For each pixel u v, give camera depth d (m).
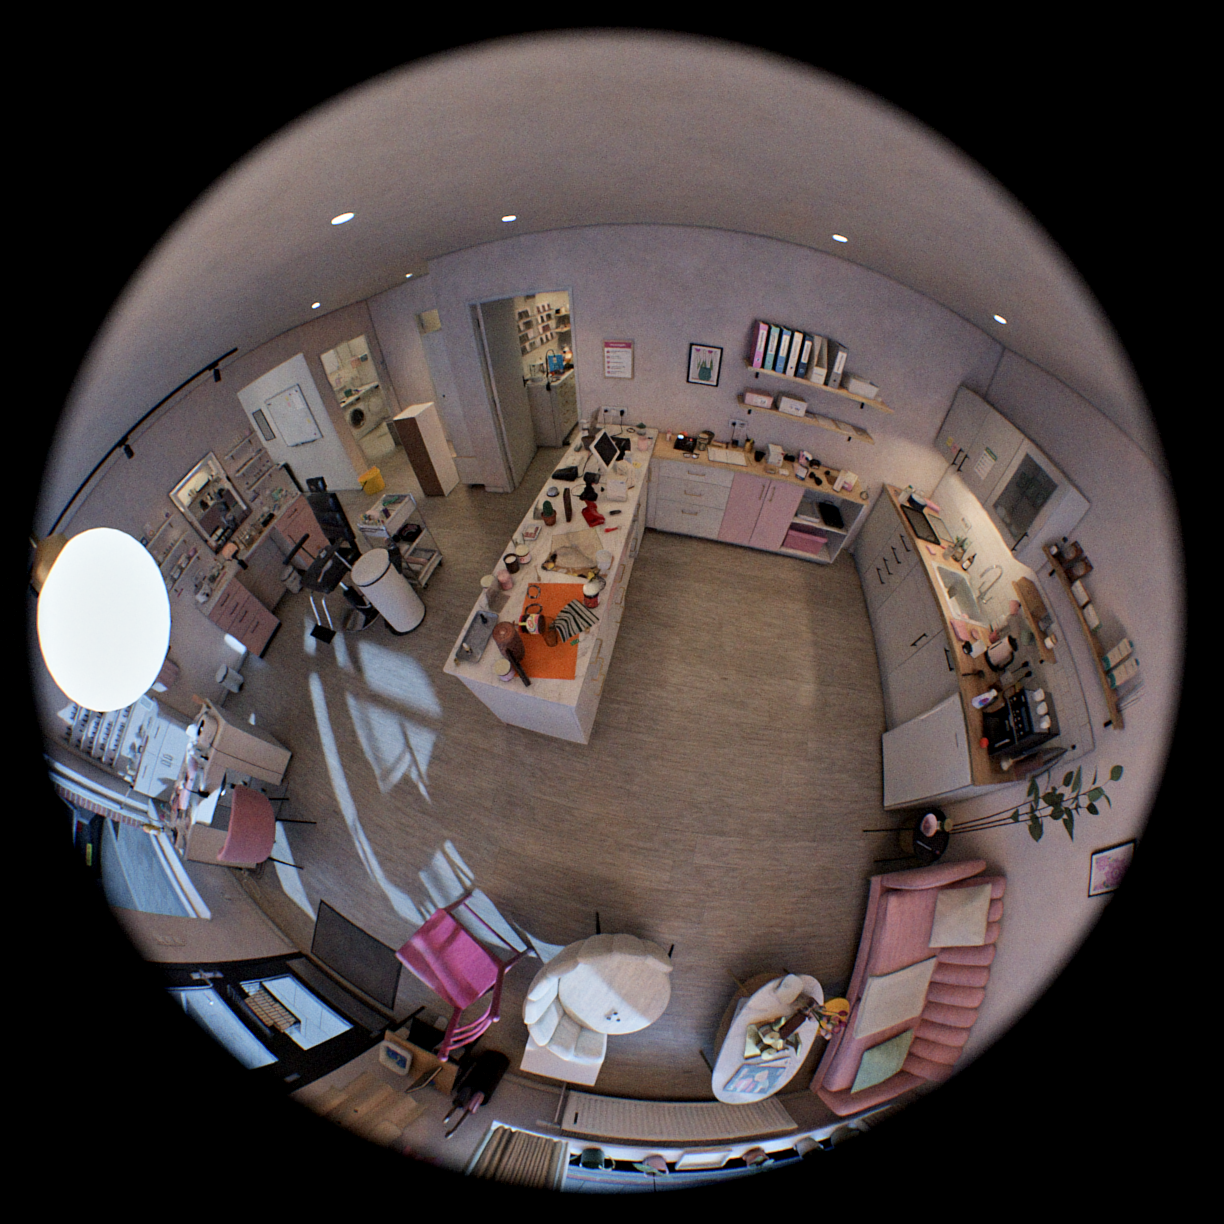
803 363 1.628
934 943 0.674
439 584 2.888
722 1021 0.875
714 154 0.294
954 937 0.582
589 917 1.446
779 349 1.618
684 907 1.459
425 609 2.714
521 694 1.369
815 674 2.279
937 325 1.079
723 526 2.851
